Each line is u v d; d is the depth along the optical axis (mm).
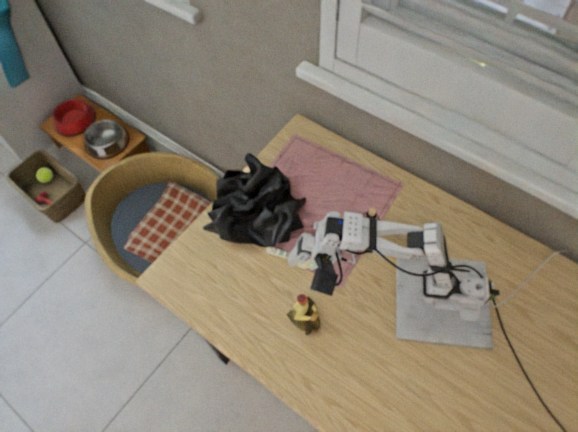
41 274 1826
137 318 1719
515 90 777
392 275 948
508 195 959
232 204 1038
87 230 1917
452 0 983
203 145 1781
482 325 878
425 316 891
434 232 698
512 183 879
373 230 709
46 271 1831
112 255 1778
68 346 1677
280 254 970
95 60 1831
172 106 1694
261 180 1011
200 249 996
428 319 888
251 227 997
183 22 1243
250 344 889
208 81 1393
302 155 1112
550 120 773
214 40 1214
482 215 1010
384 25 871
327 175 1078
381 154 1124
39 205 1981
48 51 1885
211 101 1475
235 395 1569
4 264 1854
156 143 2052
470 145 904
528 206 946
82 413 1559
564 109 752
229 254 987
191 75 1432
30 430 1535
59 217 1917
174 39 1337
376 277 947
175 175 1926
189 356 1641
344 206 1034
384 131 1055
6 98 1838
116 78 1833
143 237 1773
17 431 1534
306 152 1116
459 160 974
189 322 917
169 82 1564
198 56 1324
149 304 1744
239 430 1515
